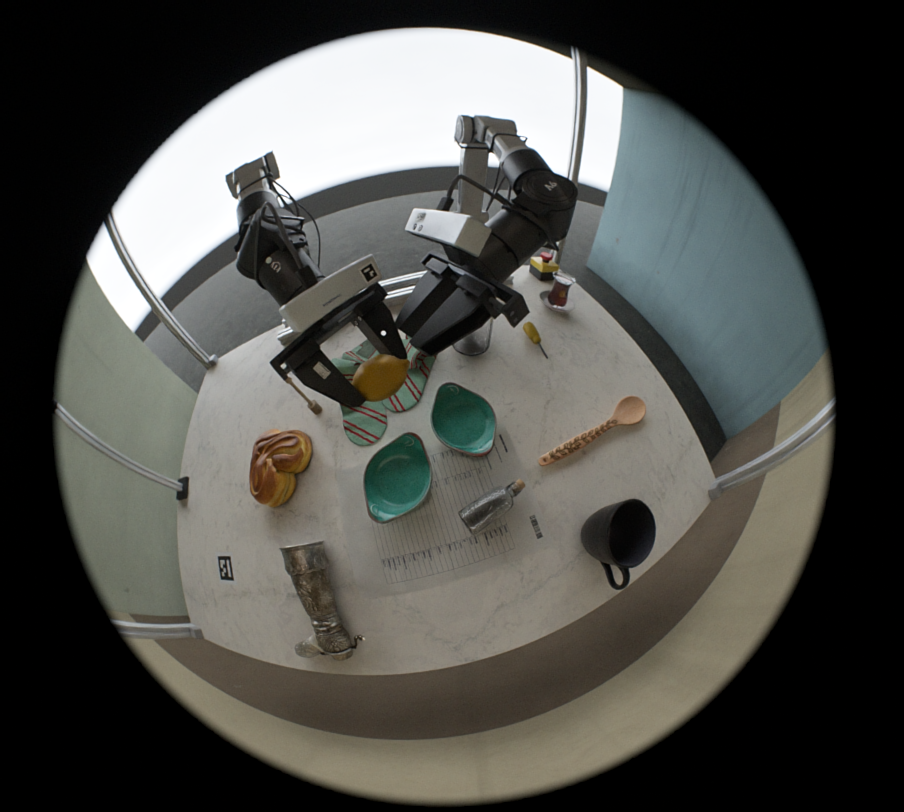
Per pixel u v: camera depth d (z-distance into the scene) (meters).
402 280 0.568
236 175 0.108
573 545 0.273
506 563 0.272
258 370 0.486
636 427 0.354
